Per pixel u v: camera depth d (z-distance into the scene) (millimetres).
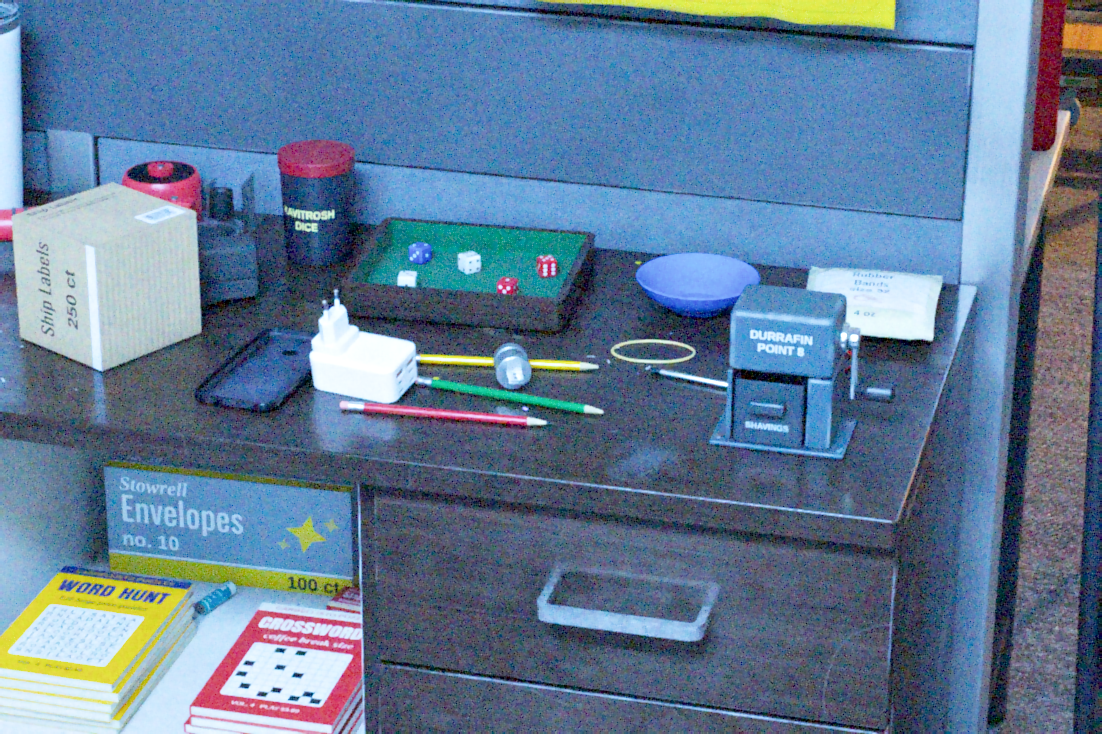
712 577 2247
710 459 2261
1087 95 5630
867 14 2461
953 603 2706
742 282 2552
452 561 2302
